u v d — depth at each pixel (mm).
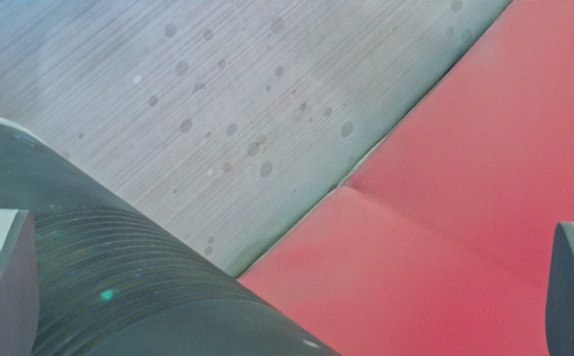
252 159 436
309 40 439
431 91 480
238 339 249
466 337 385
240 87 424
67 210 300
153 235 300
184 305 261
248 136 432
